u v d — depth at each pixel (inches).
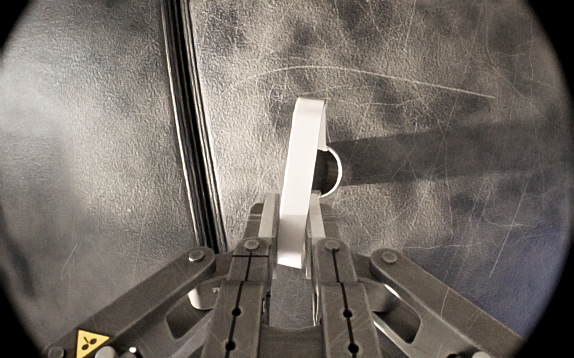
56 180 10.28
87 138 10.02
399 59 8.25
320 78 8.70
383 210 8.71
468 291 8.59
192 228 10.17
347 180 8.82
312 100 4.33
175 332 3.23
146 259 10.24
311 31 8.61
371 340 2.17
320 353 2.30
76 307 10.77
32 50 10.00
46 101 10.07
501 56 7.78
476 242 8.37
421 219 8.56
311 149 4.21
